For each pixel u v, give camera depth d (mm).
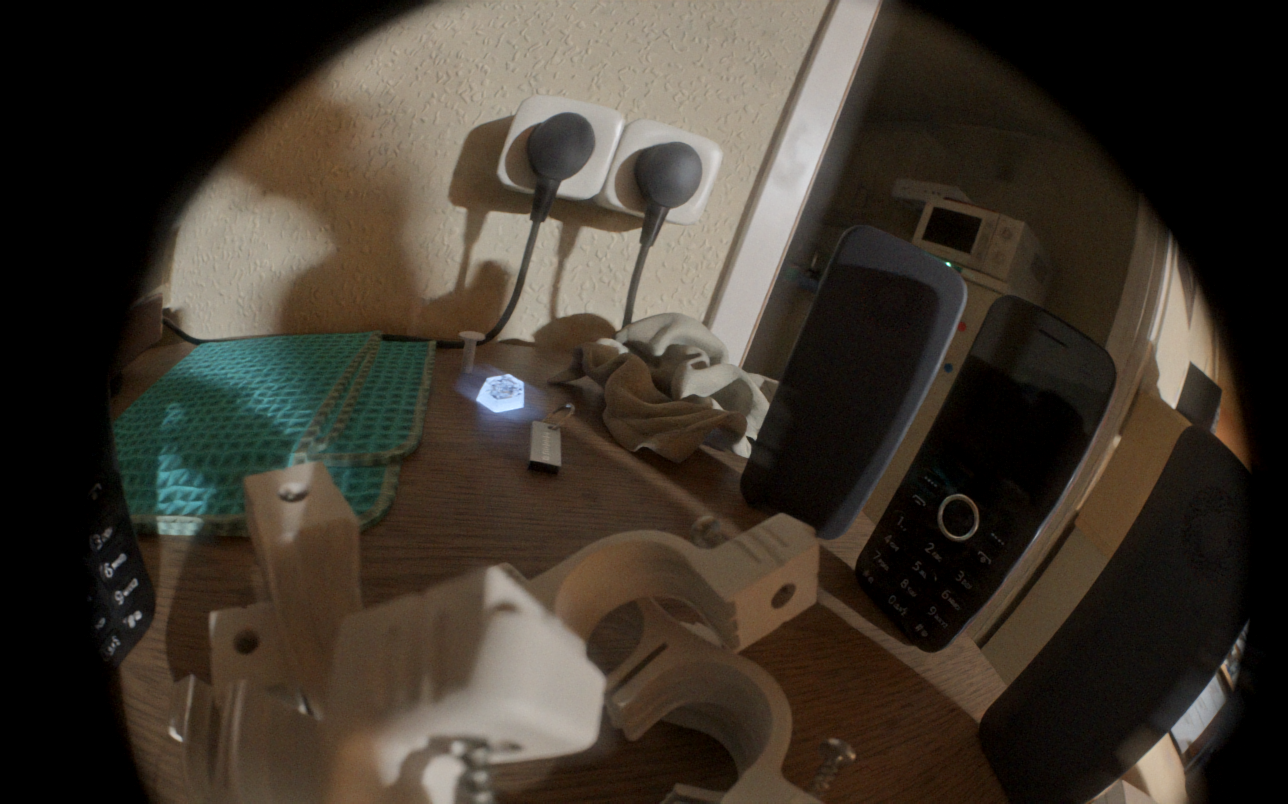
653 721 84
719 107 223
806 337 155
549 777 80
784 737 65
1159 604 64
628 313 260
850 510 180
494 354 261
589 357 217
